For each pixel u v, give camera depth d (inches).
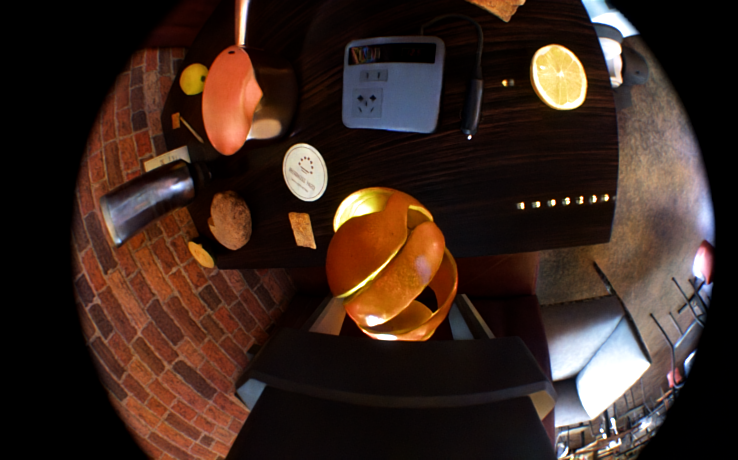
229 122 10.25
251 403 1.97
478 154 8.75
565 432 52.66
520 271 23.36
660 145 14.86
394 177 10.71
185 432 12.50
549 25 4.11
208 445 14.82
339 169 11.45
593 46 3.58
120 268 11.13
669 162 14.69
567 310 28.03
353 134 10.12
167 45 9.27
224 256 23.17
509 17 4.60
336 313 4.47
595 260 33.66
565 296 40.77
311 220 14.17
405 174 10.44
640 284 29.74
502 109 7.30
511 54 5.76
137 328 12.17
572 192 7.81
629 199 24.39
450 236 11.42
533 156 7.83
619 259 30.66
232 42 8.04
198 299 22.71
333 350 2.28
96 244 7.31
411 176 10.40
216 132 9.41
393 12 6.05
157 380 12.48
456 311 4.46
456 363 2.12
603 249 31.74
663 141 13.87
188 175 11.52
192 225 22.87
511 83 6.52
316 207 13.42
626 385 14.55
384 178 10.92
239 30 5.19
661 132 13.33
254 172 13.69
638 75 7.24
